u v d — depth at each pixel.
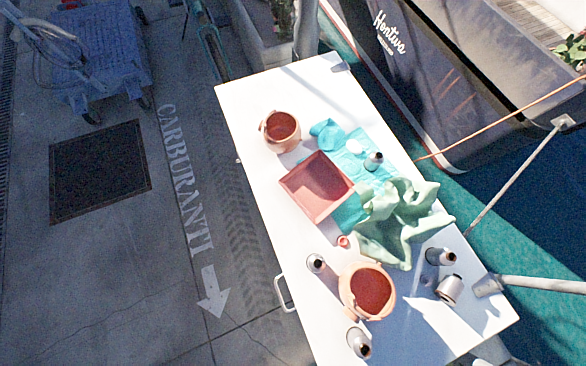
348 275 0.482
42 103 1.432
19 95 1.453
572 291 0.620
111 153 1.300
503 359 0.861
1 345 0.950
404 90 2.383
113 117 1.400
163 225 1.151
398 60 2.303
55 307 1.006
